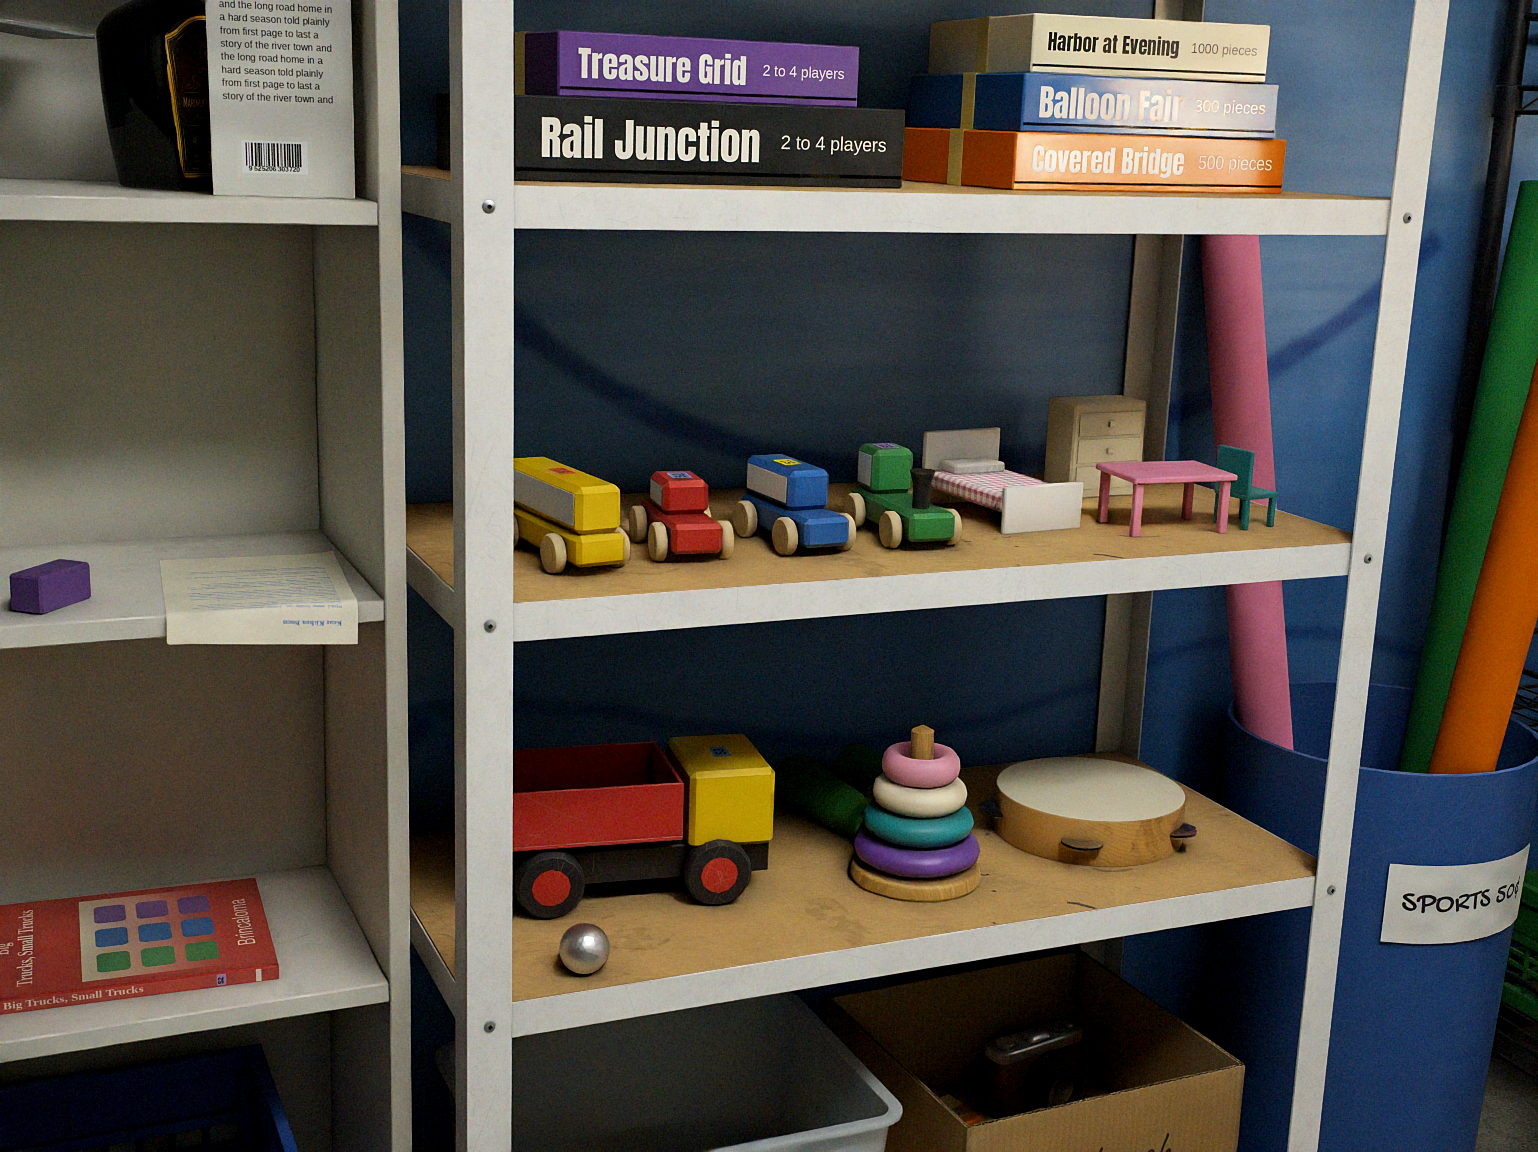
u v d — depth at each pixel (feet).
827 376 6.483
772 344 6.372
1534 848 8.418
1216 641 7.433
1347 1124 6.848
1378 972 6.675
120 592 5.047
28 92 5.269
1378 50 7.087
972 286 6.629
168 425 5.622
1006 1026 7.232
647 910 5.703
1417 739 7.245
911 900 5.828
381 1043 5.489
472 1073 5.076
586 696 6.398
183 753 5.868
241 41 4.758
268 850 6.050
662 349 6.218
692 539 5.264
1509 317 7.025
